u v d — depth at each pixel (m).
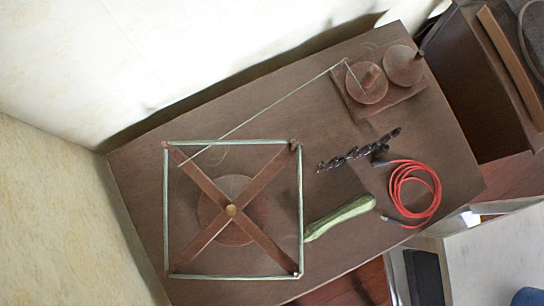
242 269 0.839
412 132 0.881
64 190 0.669
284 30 0.806
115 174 0.866
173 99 0.881
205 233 0.801
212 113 0.886
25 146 0.578
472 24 0.923
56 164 0.679
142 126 0.942
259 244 0.798
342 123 0.883
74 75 0.569
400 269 1.324
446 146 0.877
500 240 0.807
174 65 0.725
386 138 0.753
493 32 0.879
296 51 0.957
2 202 0.446
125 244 0.857
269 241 0.799
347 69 0.875
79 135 0.792
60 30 0.447
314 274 0.837
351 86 0.848
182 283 0.833
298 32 0.849
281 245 0.846
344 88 0.868
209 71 0.832
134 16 0.513
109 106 0.744
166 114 0.948
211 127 0.881
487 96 1.014
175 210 0.856
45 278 0.473
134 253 0.885
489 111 1.035
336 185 0.864
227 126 0.881
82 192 0.750
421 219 0.854
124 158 0.871
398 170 0.869
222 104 0.888
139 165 0.869
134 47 0.592
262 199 0.843
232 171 0.868
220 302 0.828
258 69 0.958
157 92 0.802
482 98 1.043
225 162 0.871
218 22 0.650
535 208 0.817
